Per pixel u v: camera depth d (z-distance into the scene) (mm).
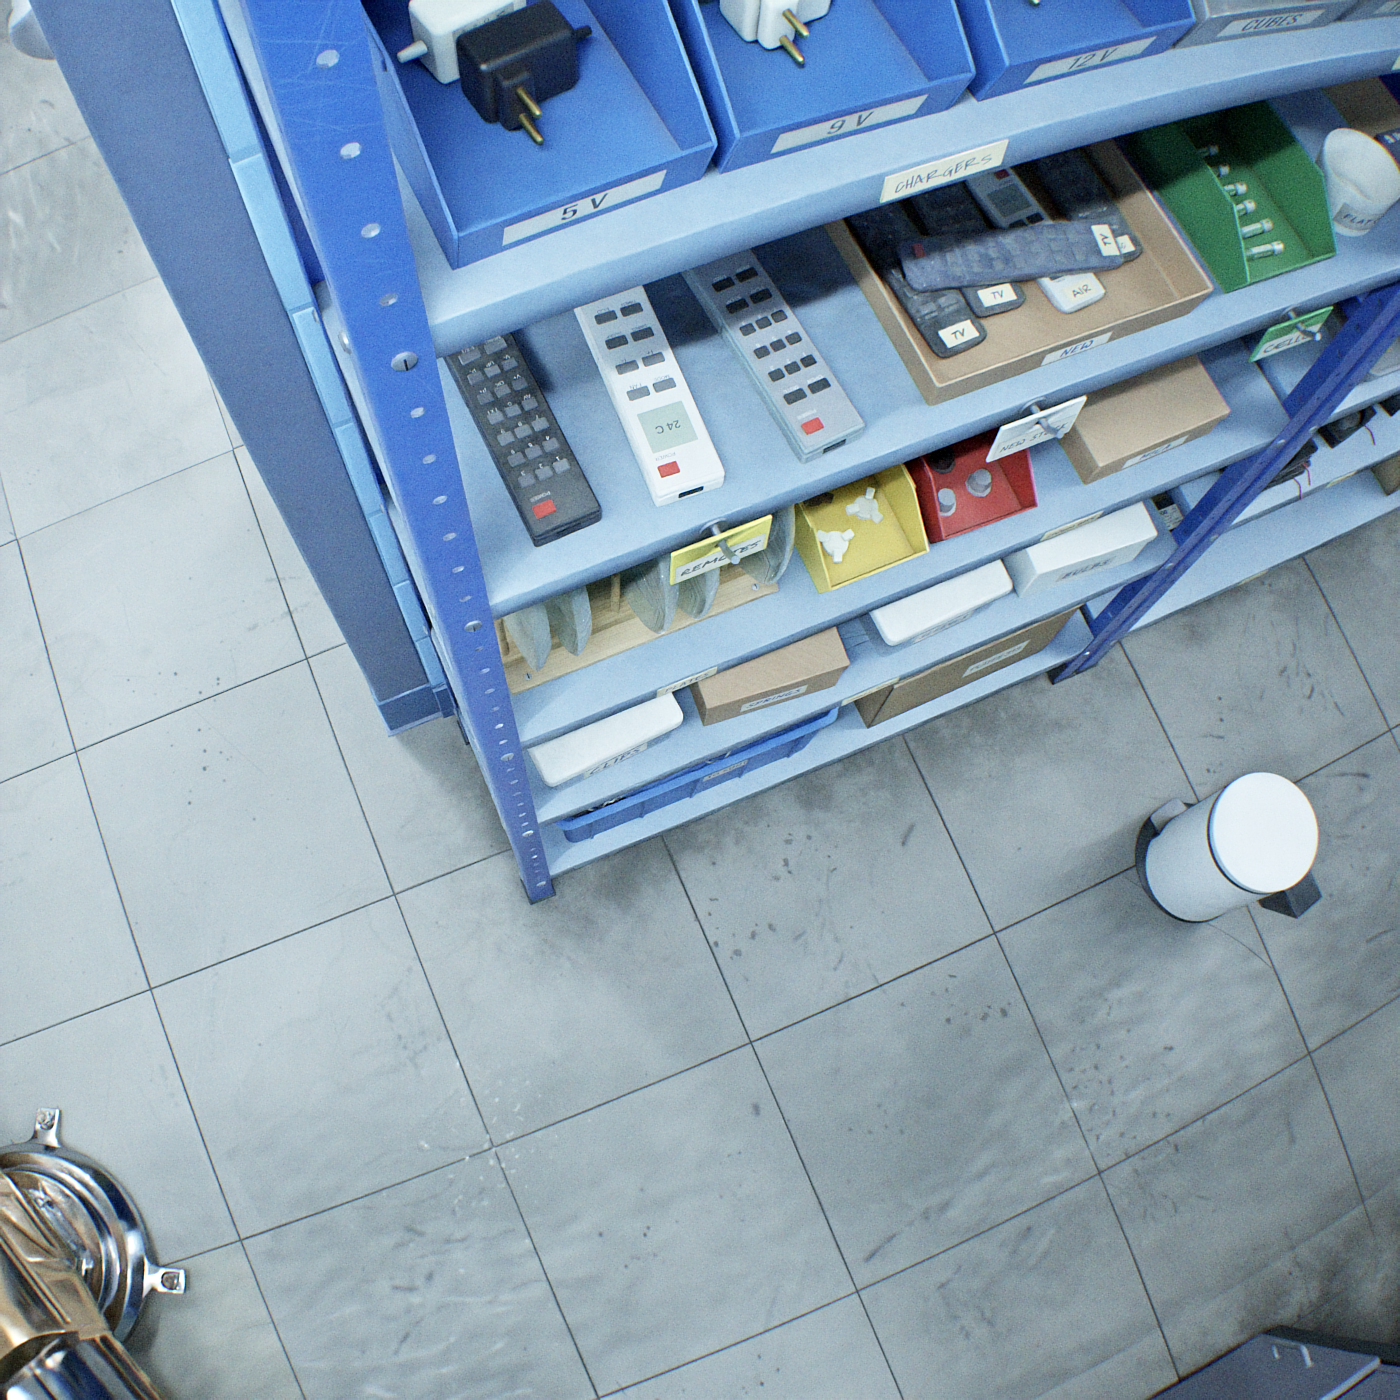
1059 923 2036
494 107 628
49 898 2109
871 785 2112
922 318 979
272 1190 1967
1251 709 2120
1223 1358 1769
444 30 612
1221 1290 1852
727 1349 1875
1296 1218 1875
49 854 2129
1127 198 1011
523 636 1284
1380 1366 1392
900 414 978
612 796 1637
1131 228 1018
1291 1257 1857
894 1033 2001
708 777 1872
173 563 2266
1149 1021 1985
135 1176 1978
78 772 2167
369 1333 1901
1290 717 2113
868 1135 1958
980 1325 1865
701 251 640
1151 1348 1834
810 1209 1931
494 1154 1974
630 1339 1886
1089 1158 1929
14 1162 1937
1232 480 1528
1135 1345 1838
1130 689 2139
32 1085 2022
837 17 657
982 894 2055
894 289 989
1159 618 2031
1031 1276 1882
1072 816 2083
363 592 1663
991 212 1006
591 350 993
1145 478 1336
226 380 1156
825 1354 1866
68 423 2355
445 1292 1916
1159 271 1006
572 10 663
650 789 1796
